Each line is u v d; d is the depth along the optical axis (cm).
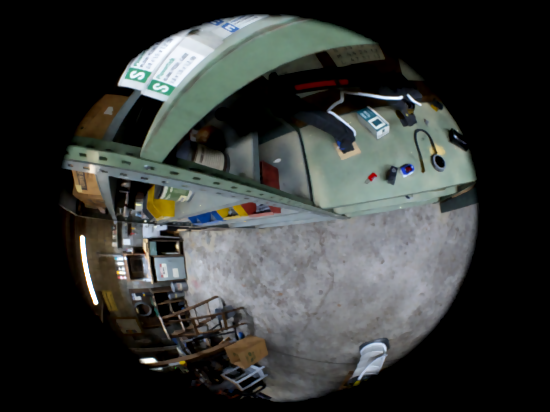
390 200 67.7
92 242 163.7
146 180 19.3
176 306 293.9
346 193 55.3
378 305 92.4
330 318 116.9
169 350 199.8
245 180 33.1
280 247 164.4
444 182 28.6
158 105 41.4
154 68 6.6
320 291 130.5
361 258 113.9
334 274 126.0
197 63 8.1
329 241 134.3
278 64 5.6
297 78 23.0
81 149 6.0
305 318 132.5
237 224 134.7
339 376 73.9
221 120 48.7
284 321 146.1
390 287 90.7
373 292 99.6
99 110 11.2
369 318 93.1
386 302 88.4
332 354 98.7
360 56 20.5
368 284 104.6
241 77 6.5
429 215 78.4
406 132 38.7
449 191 41.0
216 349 153.2
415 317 60.4
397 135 41.7
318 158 63.7
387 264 98.1
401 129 40.1
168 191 47.3
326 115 38.0
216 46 6.8
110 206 31.6
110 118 14.9
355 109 51.1
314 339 118.8
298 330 133.2
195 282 267.8
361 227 118.3
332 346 103.5
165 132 10.6
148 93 10.0
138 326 178.5
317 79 21.9
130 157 12.1
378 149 47.6
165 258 261.7
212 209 48.6
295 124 67.0
